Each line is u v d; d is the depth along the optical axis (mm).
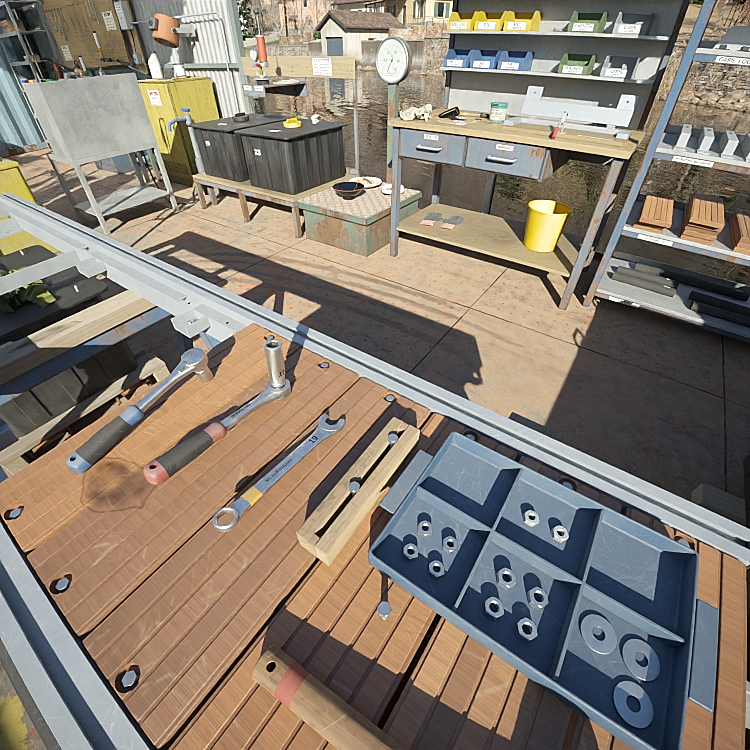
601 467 516
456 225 2571
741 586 396
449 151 2034
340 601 394
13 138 5542
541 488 486
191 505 477
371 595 398
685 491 1298
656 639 359
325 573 415
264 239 2930
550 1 1895
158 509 470
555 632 367
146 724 314
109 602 389
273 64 3058
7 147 5541
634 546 430
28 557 420
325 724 298
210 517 471
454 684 340
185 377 654
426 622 380
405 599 395
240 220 3243
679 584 397
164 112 3546
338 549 424
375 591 401
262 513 468
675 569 409
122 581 404
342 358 692
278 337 741
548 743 306
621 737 299
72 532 444
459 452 533
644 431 1504
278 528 453
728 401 1629
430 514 463
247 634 371
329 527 420
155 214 3390
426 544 435
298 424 576
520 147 1823
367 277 2463
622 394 1663
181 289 906
